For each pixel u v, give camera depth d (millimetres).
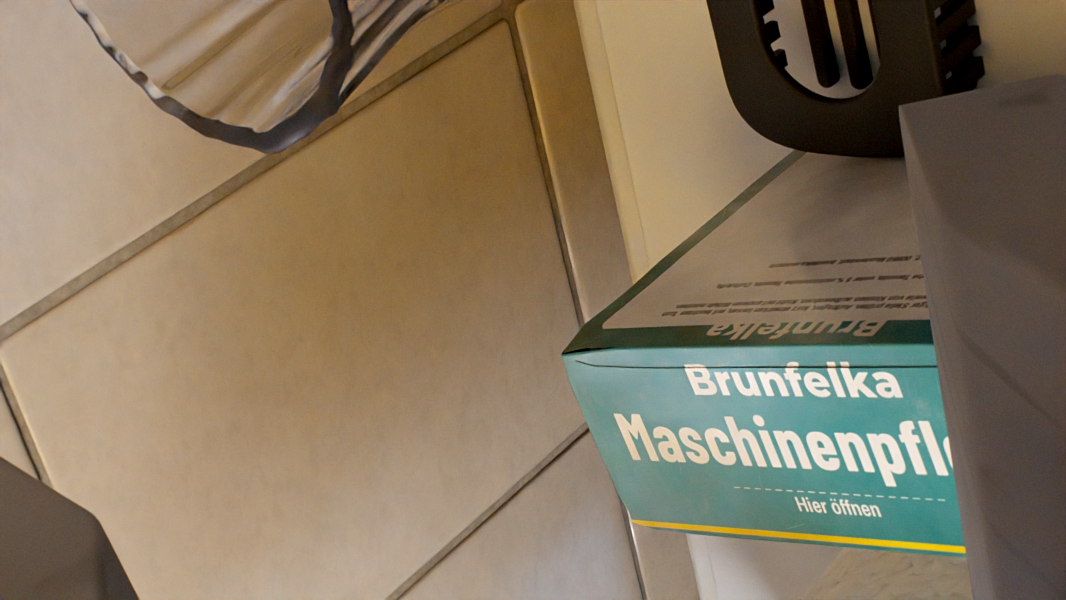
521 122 593
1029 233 109
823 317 363
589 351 400
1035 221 110
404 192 559
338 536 564
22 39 450
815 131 437
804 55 465
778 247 406
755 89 442
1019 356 111
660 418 395
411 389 577
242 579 537
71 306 475
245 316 520
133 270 488
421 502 590
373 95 543
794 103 437
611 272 642
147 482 505
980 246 110
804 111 436
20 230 460
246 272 517
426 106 559
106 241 480
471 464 605
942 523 356
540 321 618
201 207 503
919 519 359
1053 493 114
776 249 406
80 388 482
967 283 113
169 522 513
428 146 563
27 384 470
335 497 560
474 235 586
